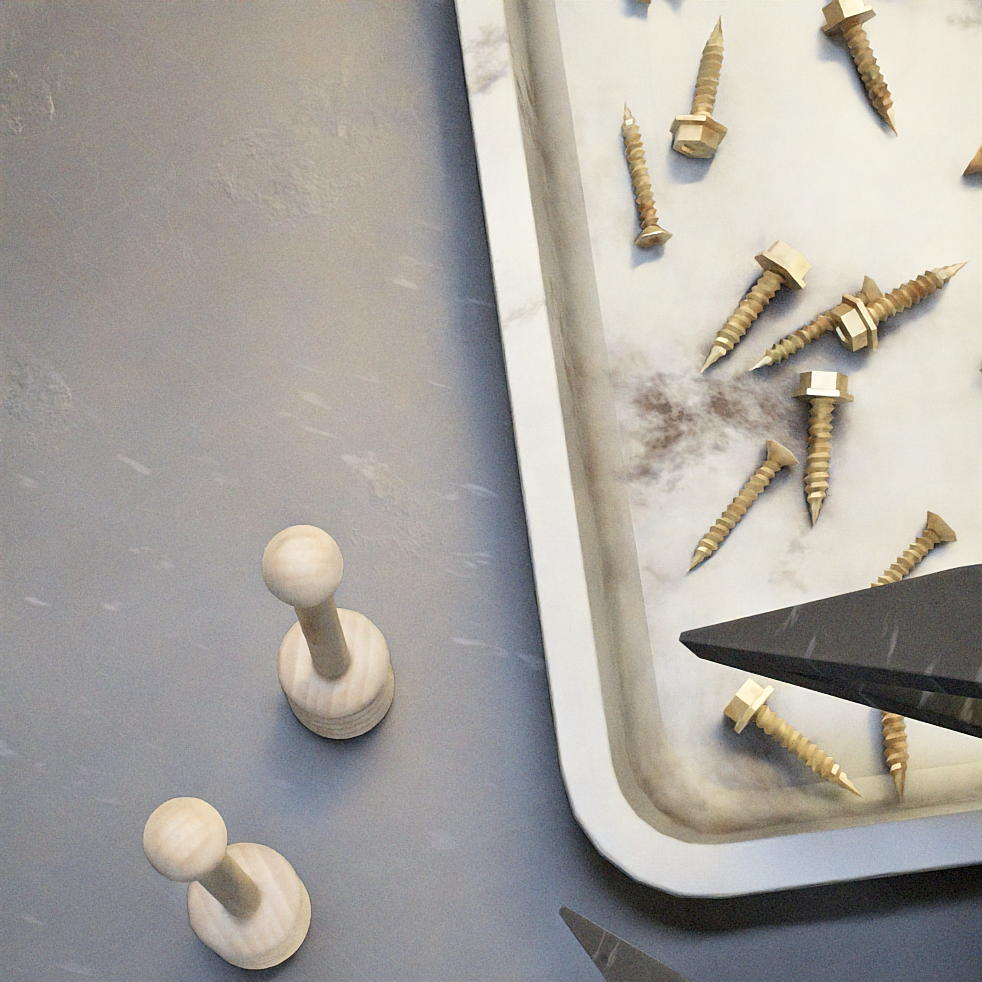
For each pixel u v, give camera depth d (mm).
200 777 476
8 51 515
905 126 509
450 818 475
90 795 476
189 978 467
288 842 473
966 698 403
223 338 499
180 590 486
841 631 394
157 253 504
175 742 478
